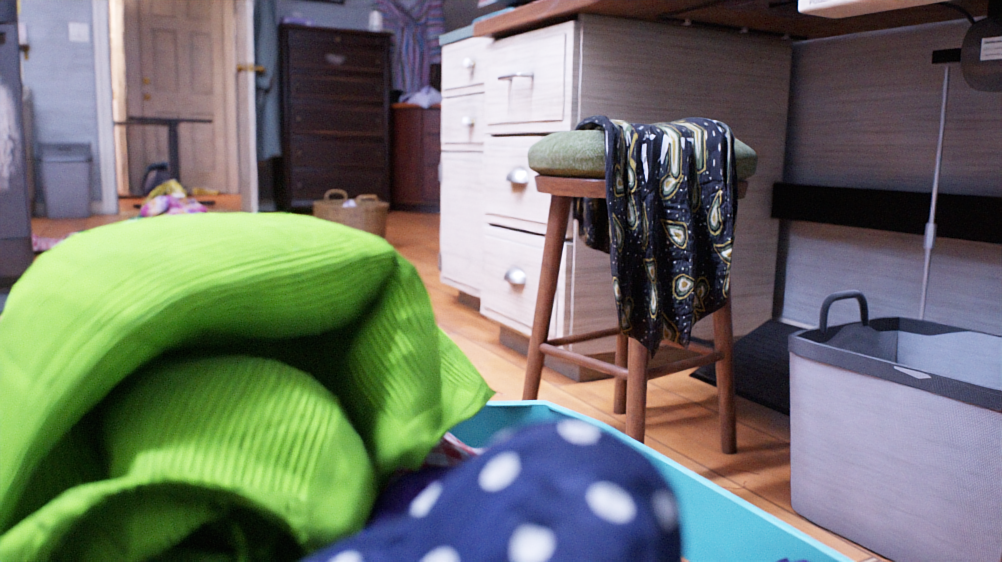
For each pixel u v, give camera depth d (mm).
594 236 1338
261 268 277
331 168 5375
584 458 146
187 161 7284
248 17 4541
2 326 265
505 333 1817
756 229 1684
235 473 244
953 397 768
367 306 311
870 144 1535
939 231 1342
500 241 1697
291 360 343
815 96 1651
